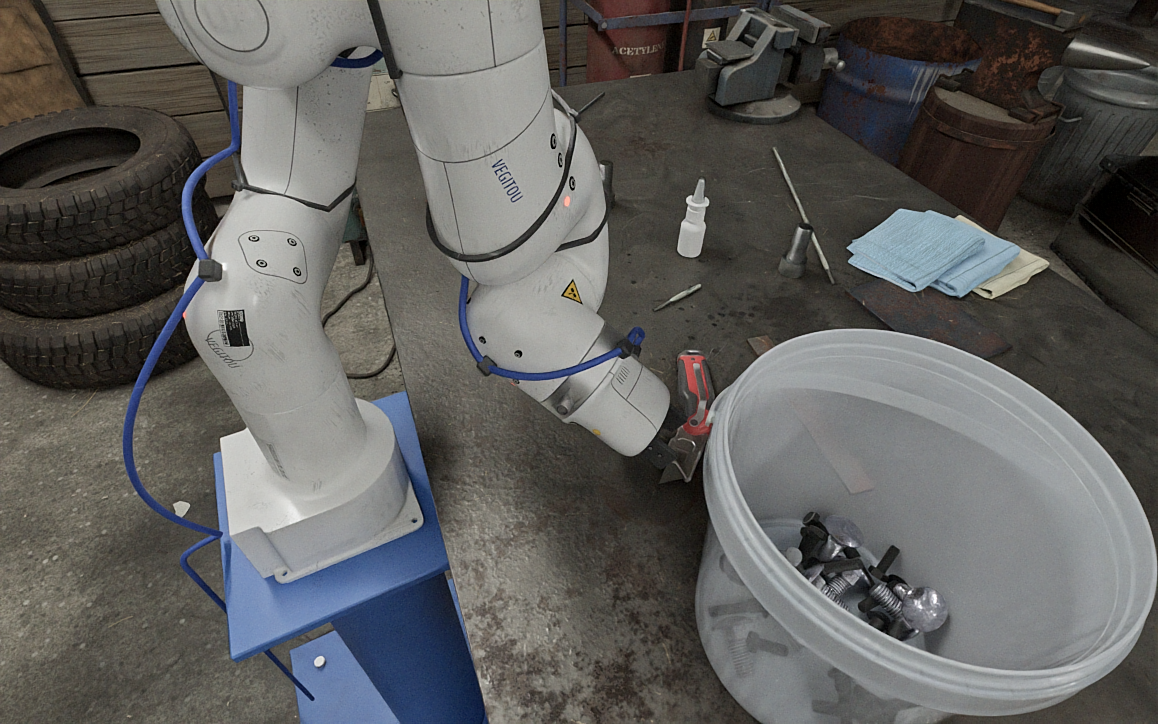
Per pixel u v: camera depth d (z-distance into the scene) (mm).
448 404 587
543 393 418
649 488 524
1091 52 1639
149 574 1274
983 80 1883
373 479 505
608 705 404
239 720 1087
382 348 1768
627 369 432
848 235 811
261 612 499
